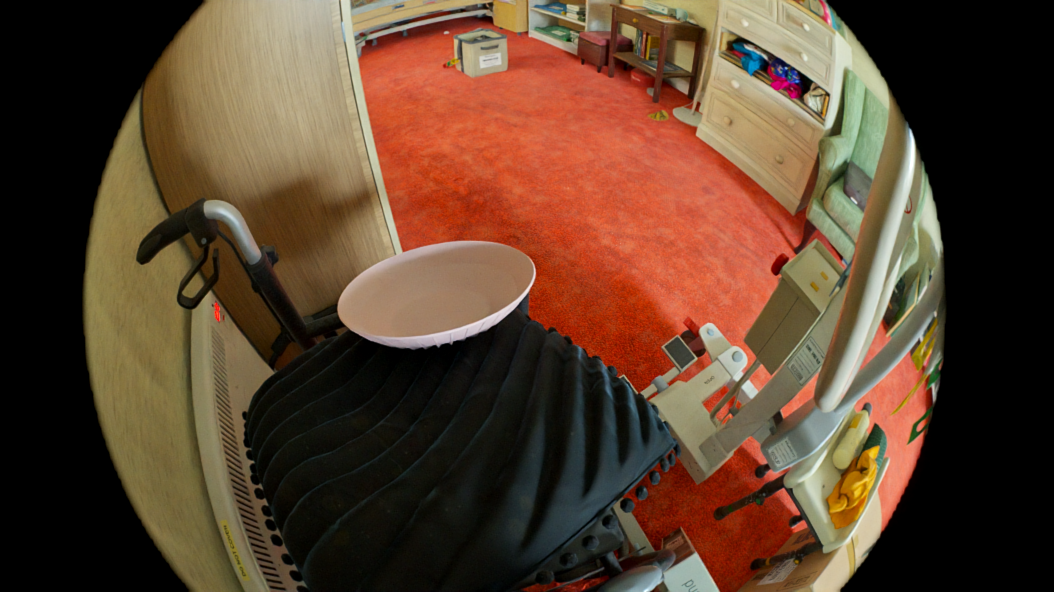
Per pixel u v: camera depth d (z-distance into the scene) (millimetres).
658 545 872
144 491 213
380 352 393
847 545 389
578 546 379
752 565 763
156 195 517
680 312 1324
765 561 711
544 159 1863
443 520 228
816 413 470
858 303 188
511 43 3130
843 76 996
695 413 927
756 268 1446
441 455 280
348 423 332
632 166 1839
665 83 2596
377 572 203
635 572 327
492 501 244
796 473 547
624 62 2616
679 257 1477
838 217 1141
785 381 556
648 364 1210
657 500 953
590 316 1322
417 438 312
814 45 957
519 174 1789
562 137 1994
